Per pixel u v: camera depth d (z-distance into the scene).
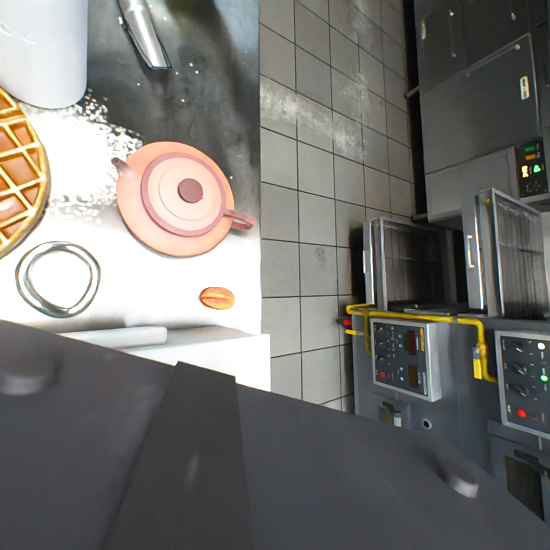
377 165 2.056
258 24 0.386
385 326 1.292
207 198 0.270
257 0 0.388
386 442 0.052
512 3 1.666
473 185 1.847
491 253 1.096
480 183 1.822
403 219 2.194
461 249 2.618
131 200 0.249
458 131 1.919
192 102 0.321
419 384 1.152
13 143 0.220
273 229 1.475
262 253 1.425
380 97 2.154
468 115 1.872
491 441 0.988
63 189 0.246
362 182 1.938
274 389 1.398
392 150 2.186
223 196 0.287
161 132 0.298
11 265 0.223
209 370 0.053
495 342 0.948
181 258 0.299
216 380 0.050
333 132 1.810
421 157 2.437
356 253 1.841
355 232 1.852
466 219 1.149
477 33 1.848
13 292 0.222
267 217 1.460
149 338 0.202
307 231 1.611
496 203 1.100
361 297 1.832
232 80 0.354
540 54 1.592
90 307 0.250
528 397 0.872
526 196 1.629
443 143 1.998
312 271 1.607
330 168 1.765
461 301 2.599
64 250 0.236
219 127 0.338
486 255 1.109
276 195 1.505
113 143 0.271
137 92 0.288
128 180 0.247
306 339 1.541
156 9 0.306
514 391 0.901
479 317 1.069
